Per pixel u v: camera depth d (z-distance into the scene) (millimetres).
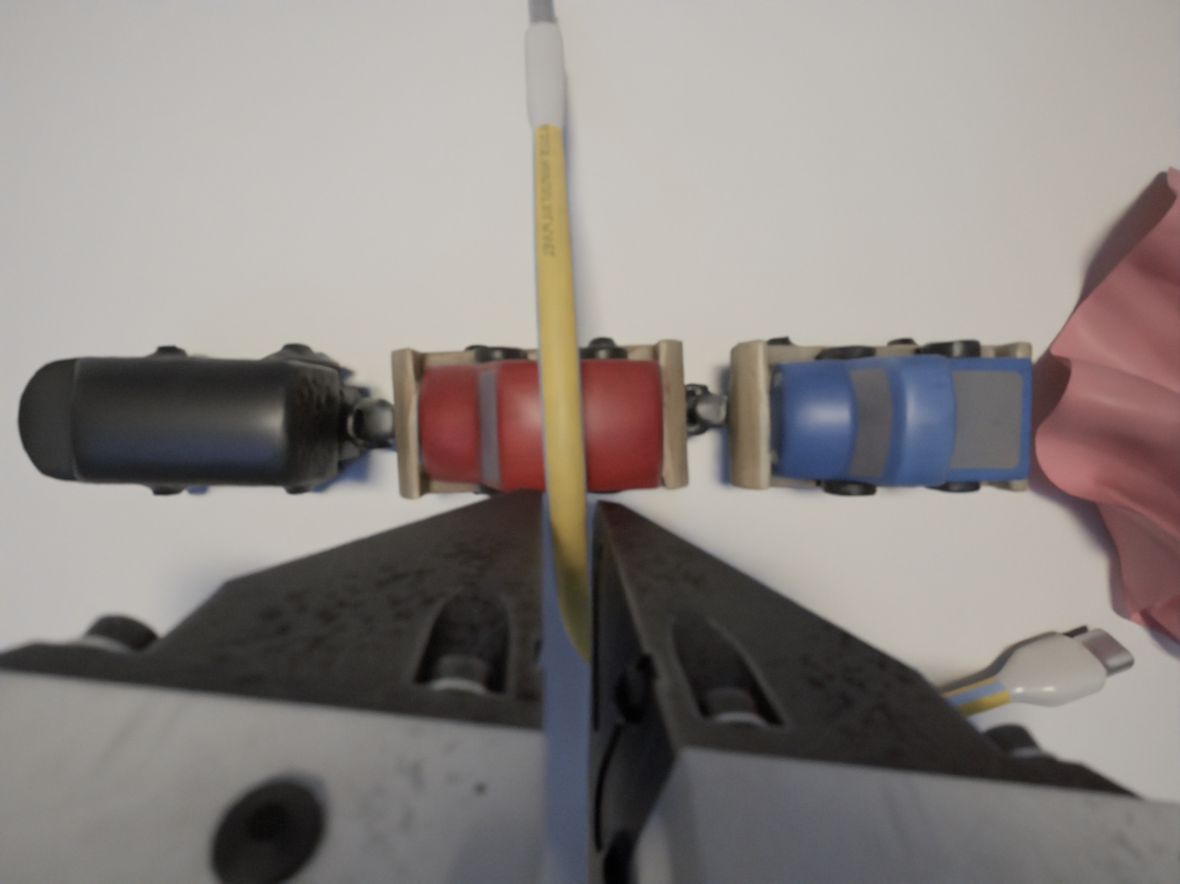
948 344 124
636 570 79
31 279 154
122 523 156
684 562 85
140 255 154
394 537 76
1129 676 164
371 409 137
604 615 84
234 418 111
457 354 132
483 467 118
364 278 156
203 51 153
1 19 152
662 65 156
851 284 159
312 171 155
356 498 157
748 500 160
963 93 158
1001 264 160
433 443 120
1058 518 162
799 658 64
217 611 53
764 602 76
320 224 155
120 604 157
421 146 155
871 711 56
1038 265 160
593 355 123
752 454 129
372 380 157
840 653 66
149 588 157
